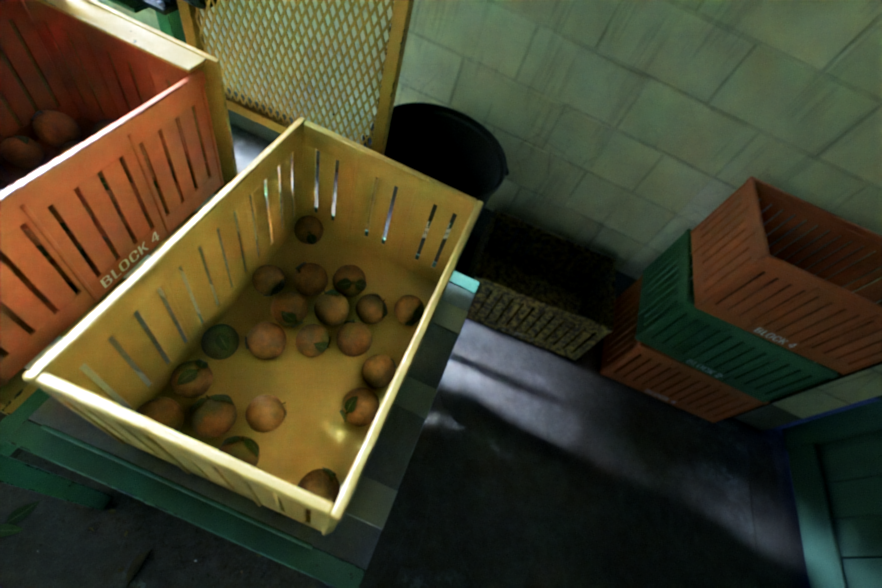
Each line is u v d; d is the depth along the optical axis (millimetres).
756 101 1347
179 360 791
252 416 746
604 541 1560
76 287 792
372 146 1077
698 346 1629
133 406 711
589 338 1890
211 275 770
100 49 874
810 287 1274
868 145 1337
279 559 703
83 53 898
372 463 824
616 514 1626
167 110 797
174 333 734
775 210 1530
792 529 1793
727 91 1353
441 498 1492
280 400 828
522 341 1939
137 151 768
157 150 817
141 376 789
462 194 844
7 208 600
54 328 771
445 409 1671
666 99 1429
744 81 1318
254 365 850
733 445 1943
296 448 790
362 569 726
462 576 1380
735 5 1194
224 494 732
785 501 1857
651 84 1411
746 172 1517
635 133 1547
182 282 691
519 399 1780
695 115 1435
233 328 830
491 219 1892
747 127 1410
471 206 852
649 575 1538
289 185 914
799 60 1238
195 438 754
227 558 1244
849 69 1217
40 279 701
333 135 837
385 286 1033
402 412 894
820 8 1145
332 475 730
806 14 1162
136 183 804
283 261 995
